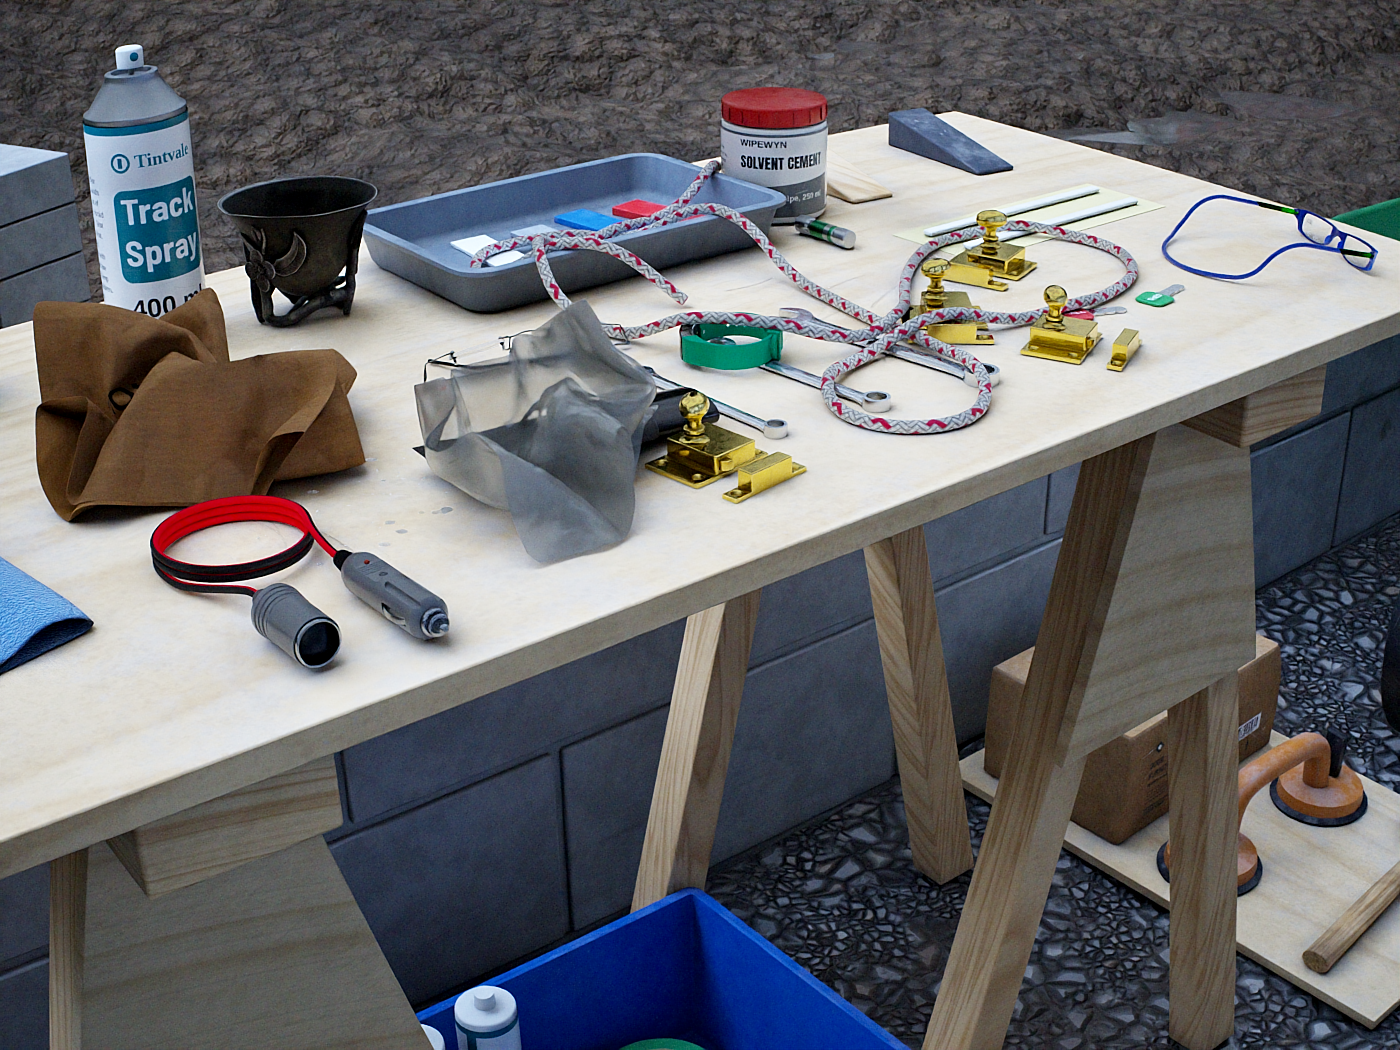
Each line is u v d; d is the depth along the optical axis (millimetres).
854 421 963
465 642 764
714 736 1535
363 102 5823
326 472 911
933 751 1744
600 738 1706
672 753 1553
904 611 1636
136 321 910
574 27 6470
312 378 899
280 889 822
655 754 1761
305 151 5619
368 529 863
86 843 657
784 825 1928
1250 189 5168
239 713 714
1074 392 1009
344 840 1554
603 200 1342
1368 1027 1605
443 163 5205
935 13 7300
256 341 1103
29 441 969
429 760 1581
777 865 1899
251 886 810
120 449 867
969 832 1936
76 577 821
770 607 1790
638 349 1075
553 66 6314
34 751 687
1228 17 7541
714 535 852
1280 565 2421
